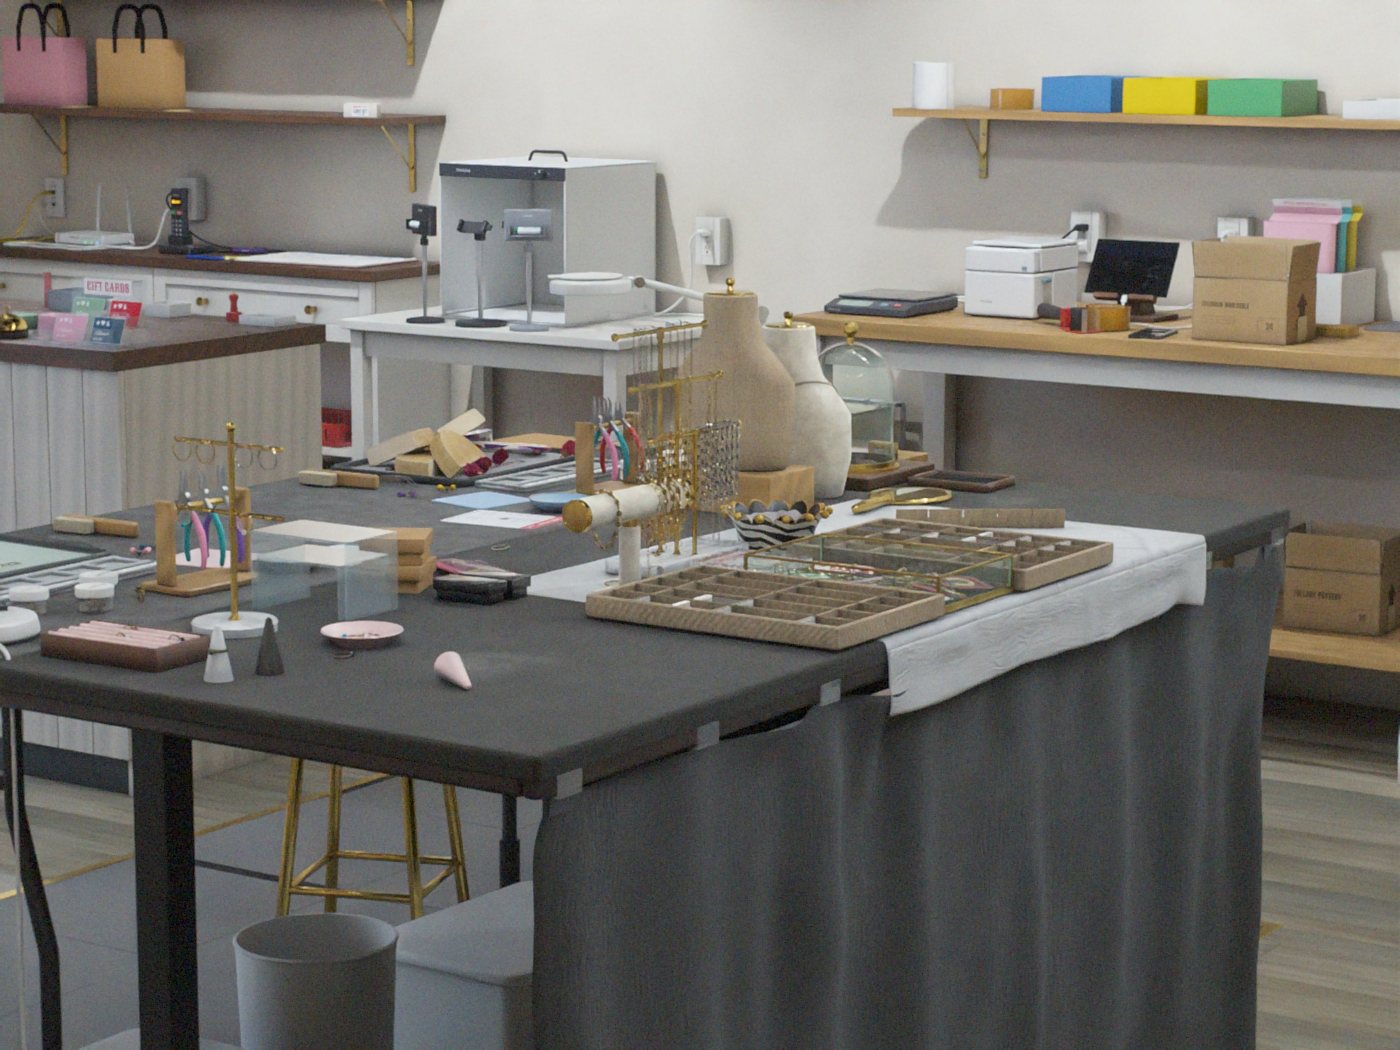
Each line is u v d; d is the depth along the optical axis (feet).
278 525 14.310
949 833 12.483
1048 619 12.882
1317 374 21.525
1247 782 14.889
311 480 15.446
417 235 28.441
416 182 28.363
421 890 16.303
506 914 16.054
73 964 17.527
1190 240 24.248
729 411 14.623
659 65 26.736
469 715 10.574
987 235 25.219
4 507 21.386
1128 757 13.842
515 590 12.585
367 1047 14.551
